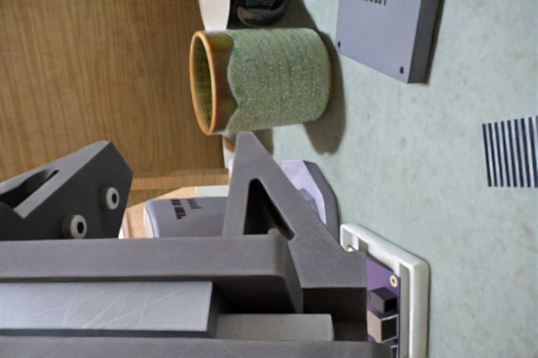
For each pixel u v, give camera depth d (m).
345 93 0.331
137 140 0.515
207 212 0.355
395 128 0.283
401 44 0.246
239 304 0.085
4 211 0.092
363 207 0.332
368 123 0.310
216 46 0.305
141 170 0.526
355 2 0.279
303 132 0.407
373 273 0.308
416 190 0.273
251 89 0.310
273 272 0.073
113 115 0.486
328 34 0.341
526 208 0.204
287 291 0.079
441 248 0.260
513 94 0.202
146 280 0.078
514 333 0.221
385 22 0.256
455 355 0.263
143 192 0.533
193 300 0.076
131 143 0.510
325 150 0.373
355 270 0.098
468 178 0.233
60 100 0.439
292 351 0.066
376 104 0.298
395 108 0.280
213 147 0.614
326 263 0.100
